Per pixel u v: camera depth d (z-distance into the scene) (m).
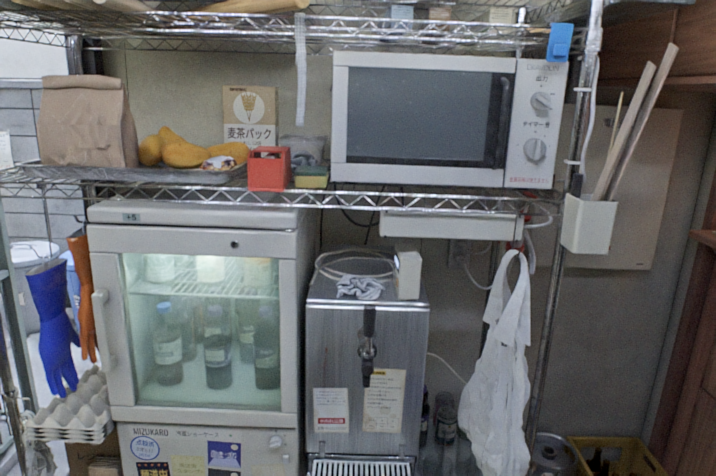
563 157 1.793
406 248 1.099
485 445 1.006
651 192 1.829
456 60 0.942
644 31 1.430
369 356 0.933
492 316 1.066
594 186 1.823
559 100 0.962
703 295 1.925
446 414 1.542
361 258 1.325
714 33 1.150
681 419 2.033
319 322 1.066
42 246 3.598
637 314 2.090
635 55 1.477
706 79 1.151
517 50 1.343
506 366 1.005
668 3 0.878
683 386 2.032
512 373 1.001
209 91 1.452
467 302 1.642
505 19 1.010
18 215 3.776
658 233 1.875
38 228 3.806
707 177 1.888
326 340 1.078
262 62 1.429
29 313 3.497
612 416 2.236
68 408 1.147
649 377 2.178
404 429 1.143
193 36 1.245
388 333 1.073
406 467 1.162
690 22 1.239
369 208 0.989
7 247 2.253
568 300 2.072
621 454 2.260
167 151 1.091
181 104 1.463
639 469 2.203
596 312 2.087
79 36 1.342
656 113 1.747
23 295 3.433
